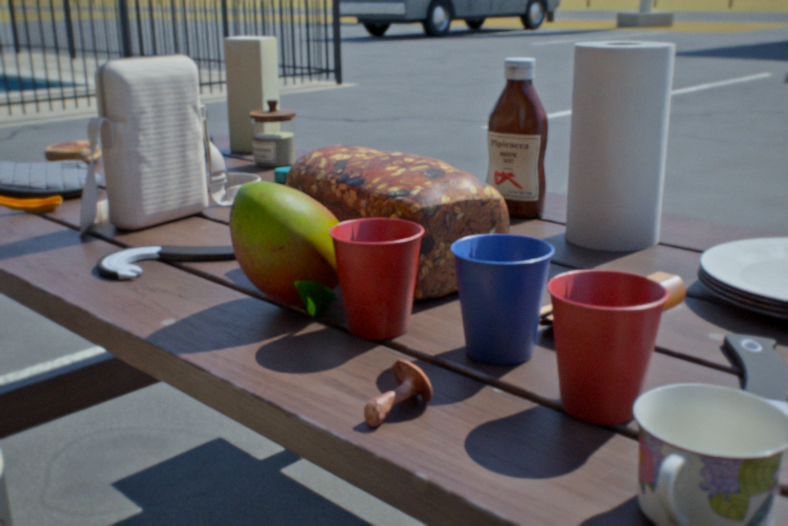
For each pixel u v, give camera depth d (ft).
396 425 2.020
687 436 1.750
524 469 1.828
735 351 2.330
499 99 3.727
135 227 3.670
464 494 1.741
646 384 2.208
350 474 1.972
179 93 3.701
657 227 3.367
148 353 2.536
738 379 2.229
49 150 5.049
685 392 1.734
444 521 1.781
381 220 2.631
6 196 4.352
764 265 2.918
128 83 3.497
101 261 3.178
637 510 1.680
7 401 4.676
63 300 2.886
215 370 2.326
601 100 3.180
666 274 2.837
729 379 2.229
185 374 2.408
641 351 1.941
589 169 3.279
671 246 3.399
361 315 2.490
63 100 24.353
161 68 3.633
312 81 32.866
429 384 2.062
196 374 2.365
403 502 1.861
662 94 3.181
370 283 2.437
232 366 2.349
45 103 27.489
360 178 2.905
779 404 2.035
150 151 3.631
